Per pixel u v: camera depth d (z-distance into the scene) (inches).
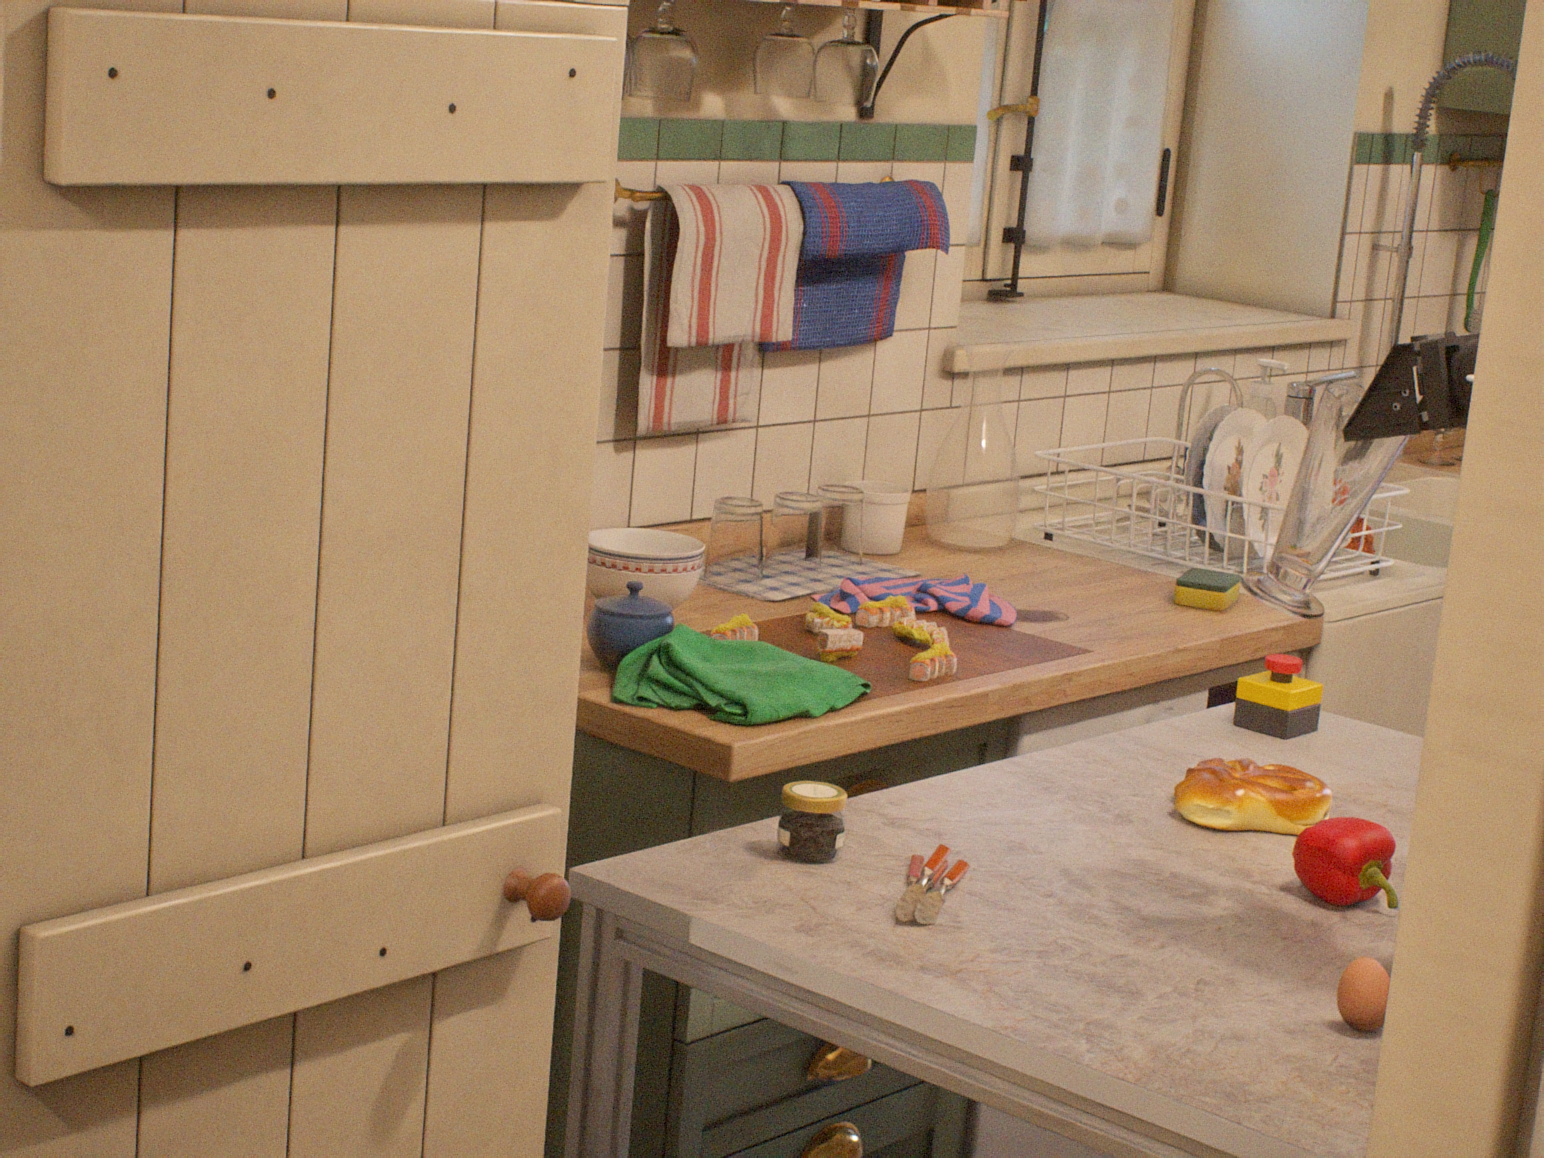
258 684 73.71
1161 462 172.45
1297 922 98.52
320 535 74.41
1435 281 194.08
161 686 71.30
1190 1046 86.10
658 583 126.15
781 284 137.94
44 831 69.44
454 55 73.40
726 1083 116.86
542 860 82.26
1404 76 186.09
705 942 93.52
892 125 147.49
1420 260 191.95
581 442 81.11
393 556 76.43
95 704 69.84
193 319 69.73
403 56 72.10
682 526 141.15
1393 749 122.56
